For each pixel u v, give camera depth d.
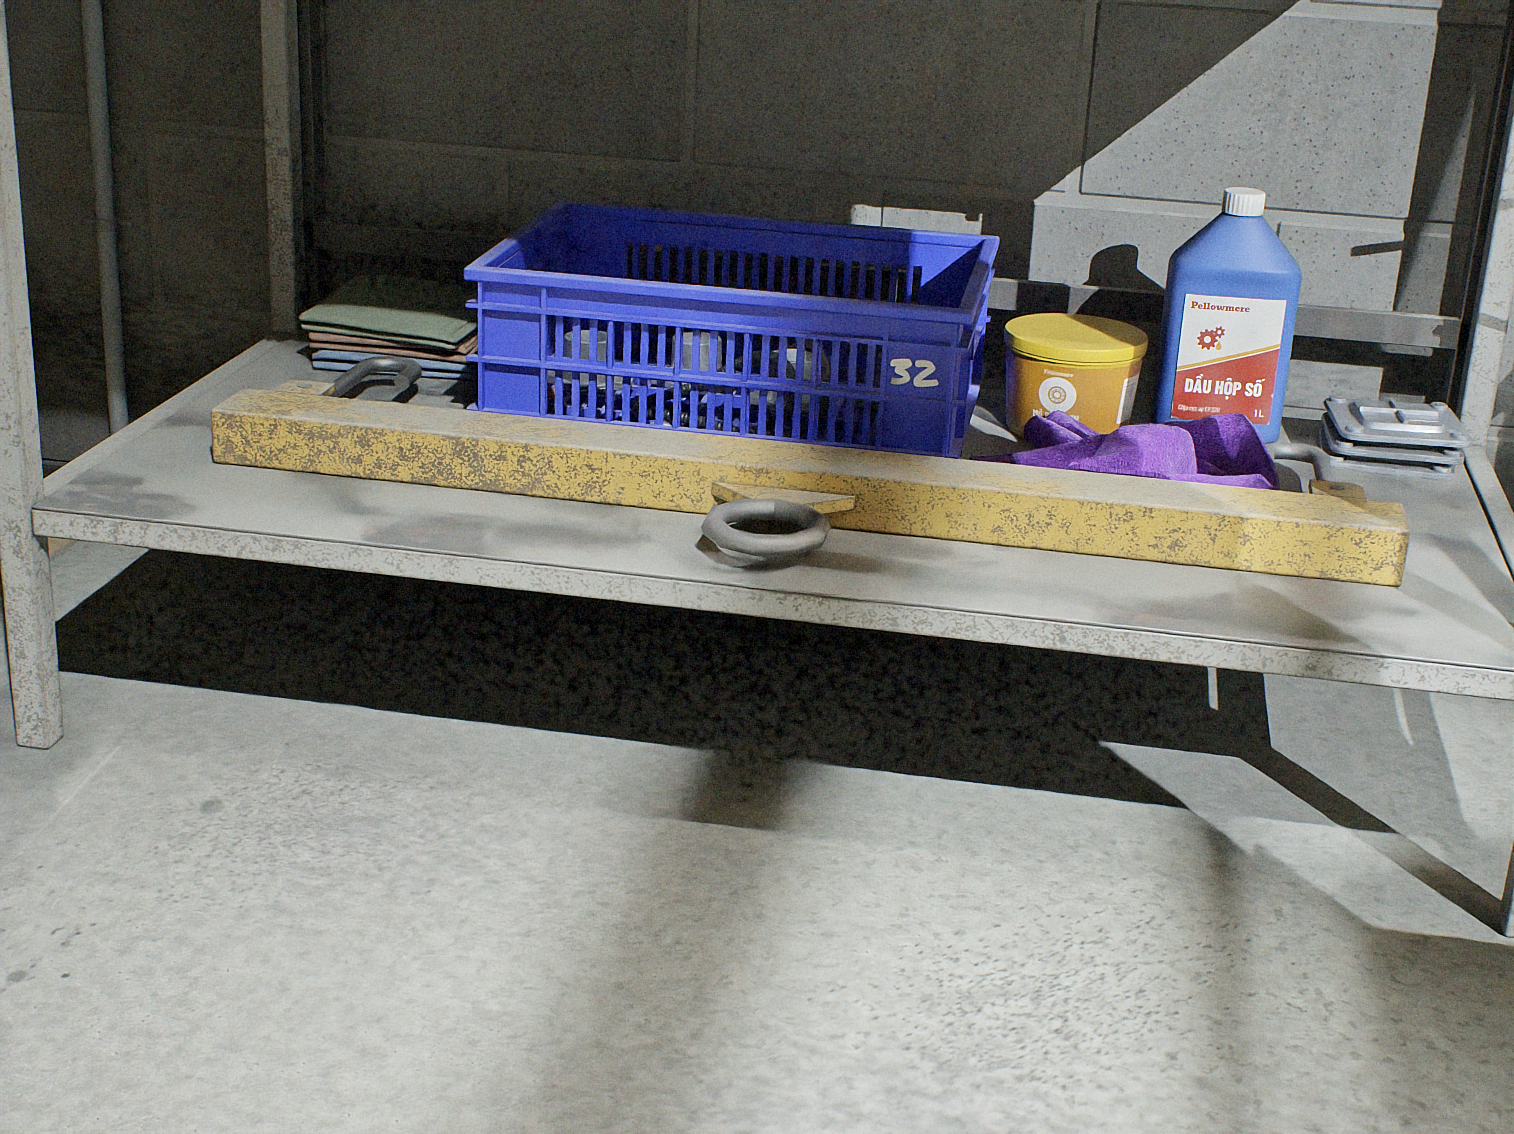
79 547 2.230
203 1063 1.385
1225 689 2.023
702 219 2.121
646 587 1.640
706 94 2.177
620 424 1.889
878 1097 1.384
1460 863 1.719
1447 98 2.048
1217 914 1.625
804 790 1.787
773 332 1.833
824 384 1.851
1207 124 2.097
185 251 2.341
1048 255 2.173
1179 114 2.099
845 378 2.139
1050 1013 1.486
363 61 2.228
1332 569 1.682
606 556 1.665
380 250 2.234
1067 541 1.714
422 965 1.507
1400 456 1.943
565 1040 1.428
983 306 2.009
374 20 2.210
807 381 1.853
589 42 2.178
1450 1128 1.381
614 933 1.559
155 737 1.824
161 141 2.301
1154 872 1.682
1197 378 1.990
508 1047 1.418
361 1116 1.340
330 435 1.798
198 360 2.386
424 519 1.724
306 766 1.786
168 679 1.935
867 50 2.132
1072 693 1.998
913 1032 1.456
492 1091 1.371
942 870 1.669
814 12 2.128
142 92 2.285
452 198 2.264
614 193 2.231
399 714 1.888
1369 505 1.711
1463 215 2.084
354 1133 1.323
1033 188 2.151
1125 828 1.749
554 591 1.655
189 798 1.724
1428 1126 1.382
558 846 1.677
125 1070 1.374
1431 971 1.562
